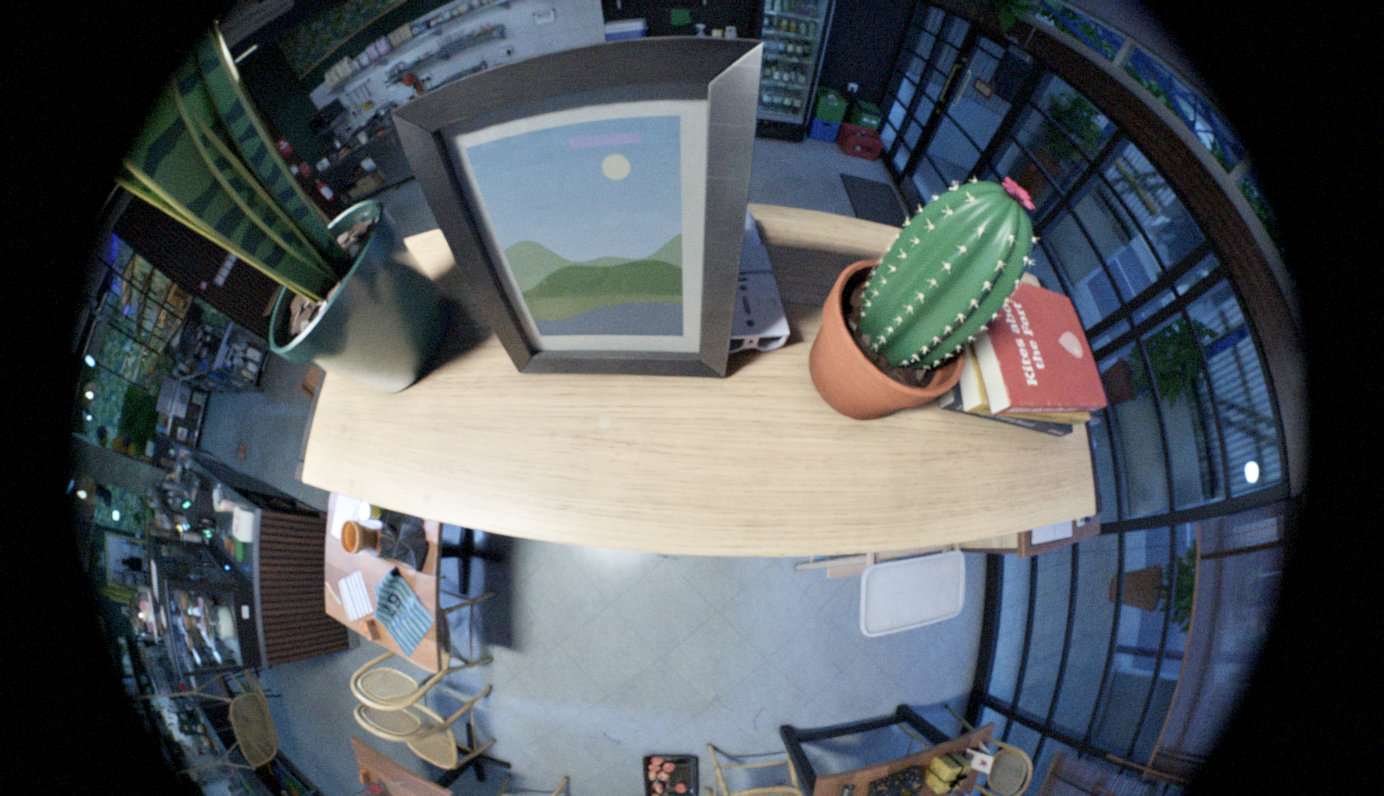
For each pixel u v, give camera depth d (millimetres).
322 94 1312
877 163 2718
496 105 89
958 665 1426
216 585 474
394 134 2078
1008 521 218
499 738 1348
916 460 237
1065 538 707
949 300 122
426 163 105
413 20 1113
